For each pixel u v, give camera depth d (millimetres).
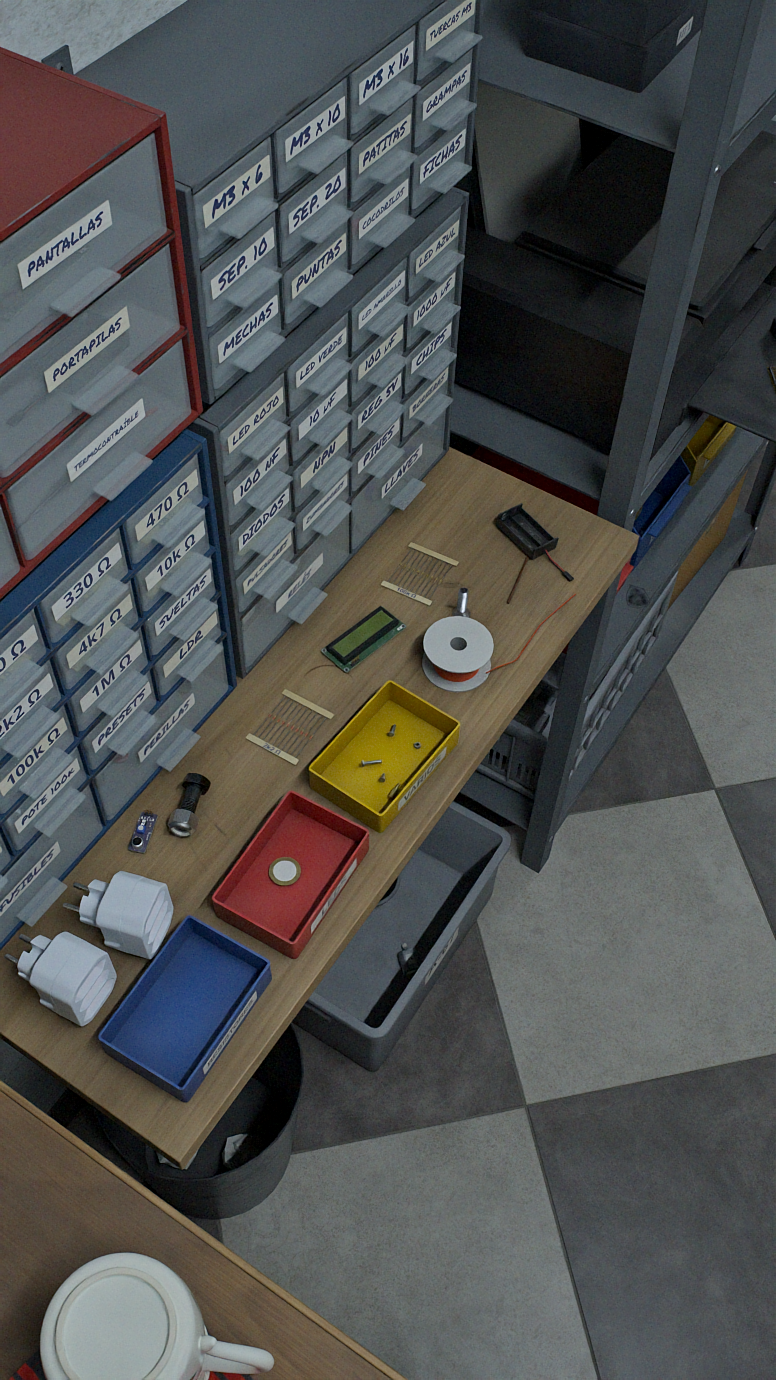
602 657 1662
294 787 1147
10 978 1039
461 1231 1688
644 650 2078
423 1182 1724
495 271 1336
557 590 1283
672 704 2184
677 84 1089
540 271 1337
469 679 1216
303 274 965
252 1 936
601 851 2019
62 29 850
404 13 929
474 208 1378
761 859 2015
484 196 1377
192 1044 1007
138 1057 1001
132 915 1004
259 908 1076
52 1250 826
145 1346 687
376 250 1044
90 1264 711
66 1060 1000
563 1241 1683
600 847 2023
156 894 1014
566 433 1413
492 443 1402
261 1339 798
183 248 836
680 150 1028
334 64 887
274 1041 1026
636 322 1292
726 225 1370
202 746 1170
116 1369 680
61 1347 681
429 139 1037
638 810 2063
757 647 2257
